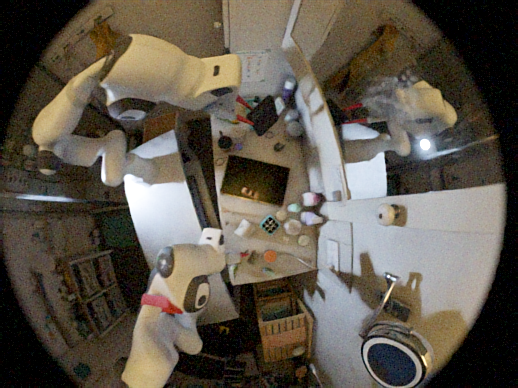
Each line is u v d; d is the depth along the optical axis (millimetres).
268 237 764
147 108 183
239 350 1504
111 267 1363
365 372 218
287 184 783
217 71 177
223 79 180
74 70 249
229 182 737
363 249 416
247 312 1550
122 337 882
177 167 846
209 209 1443
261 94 786
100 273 1321
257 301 1092
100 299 972
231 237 753
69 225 991
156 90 148
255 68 571
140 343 193
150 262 804
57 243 736
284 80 670
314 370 307
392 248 290
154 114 1306
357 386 201
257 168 748
